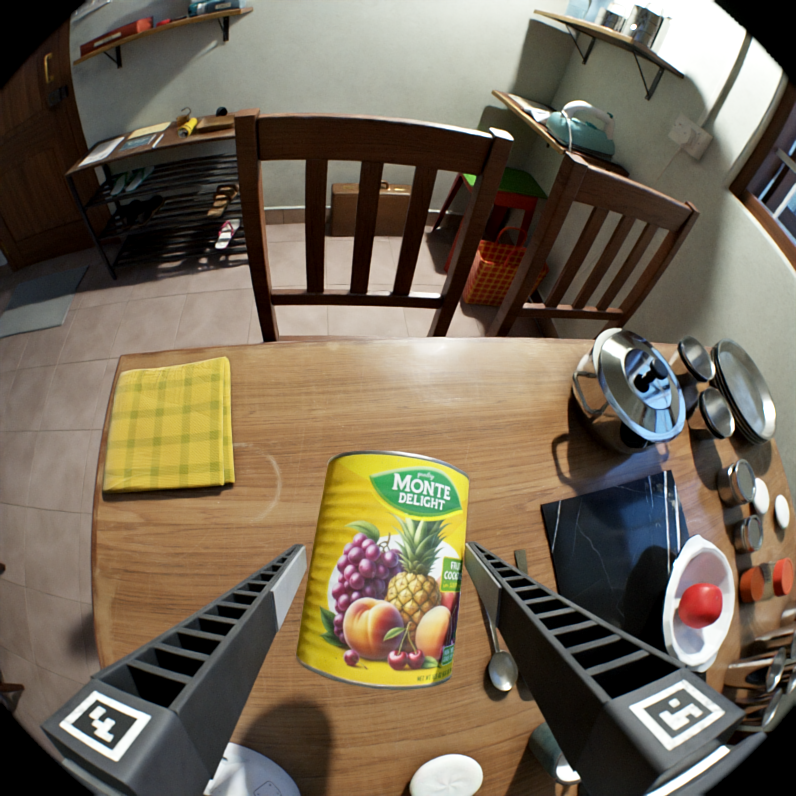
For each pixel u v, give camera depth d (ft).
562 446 1.288
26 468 2.739
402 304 2.355
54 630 2.005
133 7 1.381
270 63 2.903
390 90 3.546
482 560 0.426
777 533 1.250
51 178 2.996
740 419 1.463
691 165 2.056
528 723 0.780
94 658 2.044
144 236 4.679
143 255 4.294
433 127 1.371
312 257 1.965
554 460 1.254
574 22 1.940
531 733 0.760
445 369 1.363
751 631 0.943
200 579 0.871
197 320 4.142
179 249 4.418
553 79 3.367
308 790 0.585
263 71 2.980
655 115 2.216
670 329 2.756
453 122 4.061
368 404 1.241
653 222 1.885
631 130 2.604
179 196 4.157
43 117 2.049
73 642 2.036
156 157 3.579
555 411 1.359
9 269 3.856
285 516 1.016
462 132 1.398
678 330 2.659
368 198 1.696
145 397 1.083
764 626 0.951
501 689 0.815
